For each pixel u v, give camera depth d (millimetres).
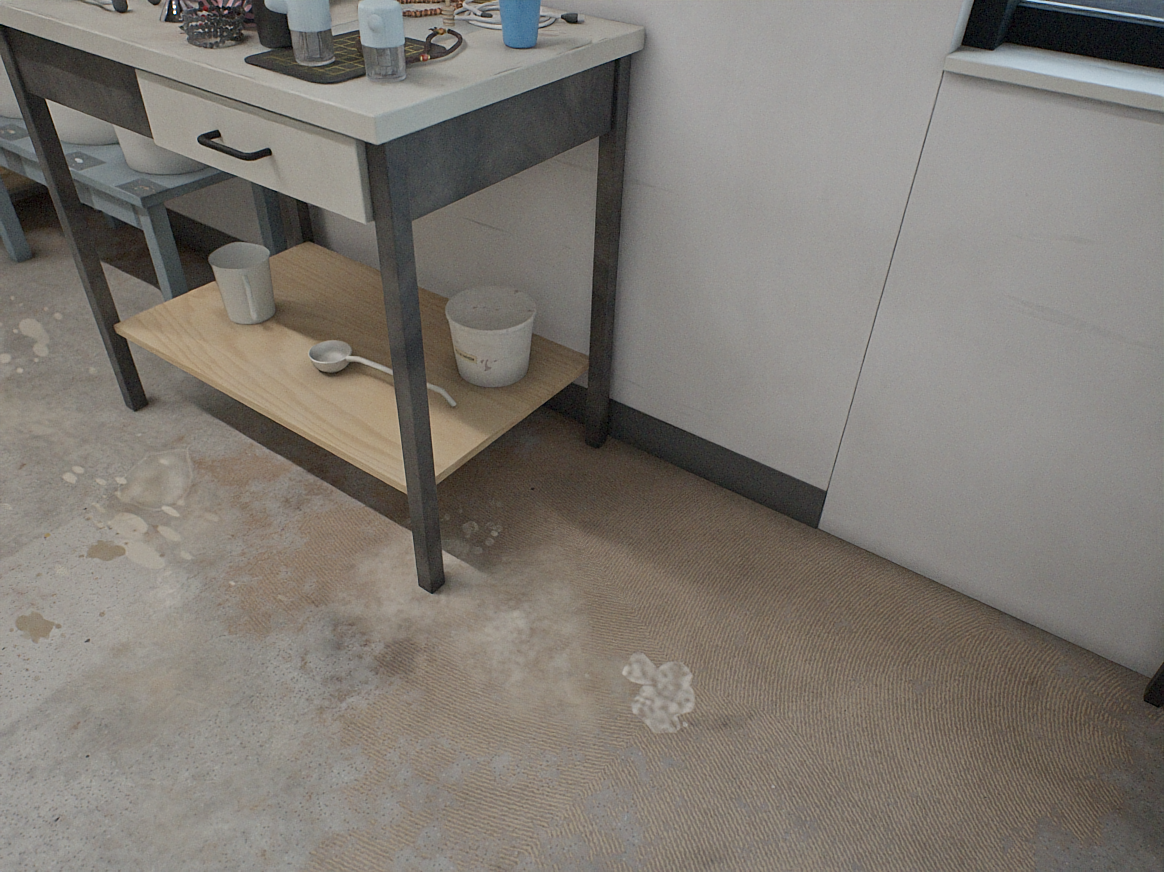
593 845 1212
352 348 1797
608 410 1914
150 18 1339
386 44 1086
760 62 1341
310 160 1139
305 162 1147
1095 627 1485
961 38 1210
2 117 2239
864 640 1517
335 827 1220
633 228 1636
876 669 1469
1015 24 1225
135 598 1534
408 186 1122
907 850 1223
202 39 1254
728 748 1340
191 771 1278
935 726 1384
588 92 1384
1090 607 1472
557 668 1447
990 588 1569
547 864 1189
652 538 1699
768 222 1467
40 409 1956
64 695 1373
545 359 1790
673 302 1668
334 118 1056
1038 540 1467
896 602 1590
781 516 1762
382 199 1112
